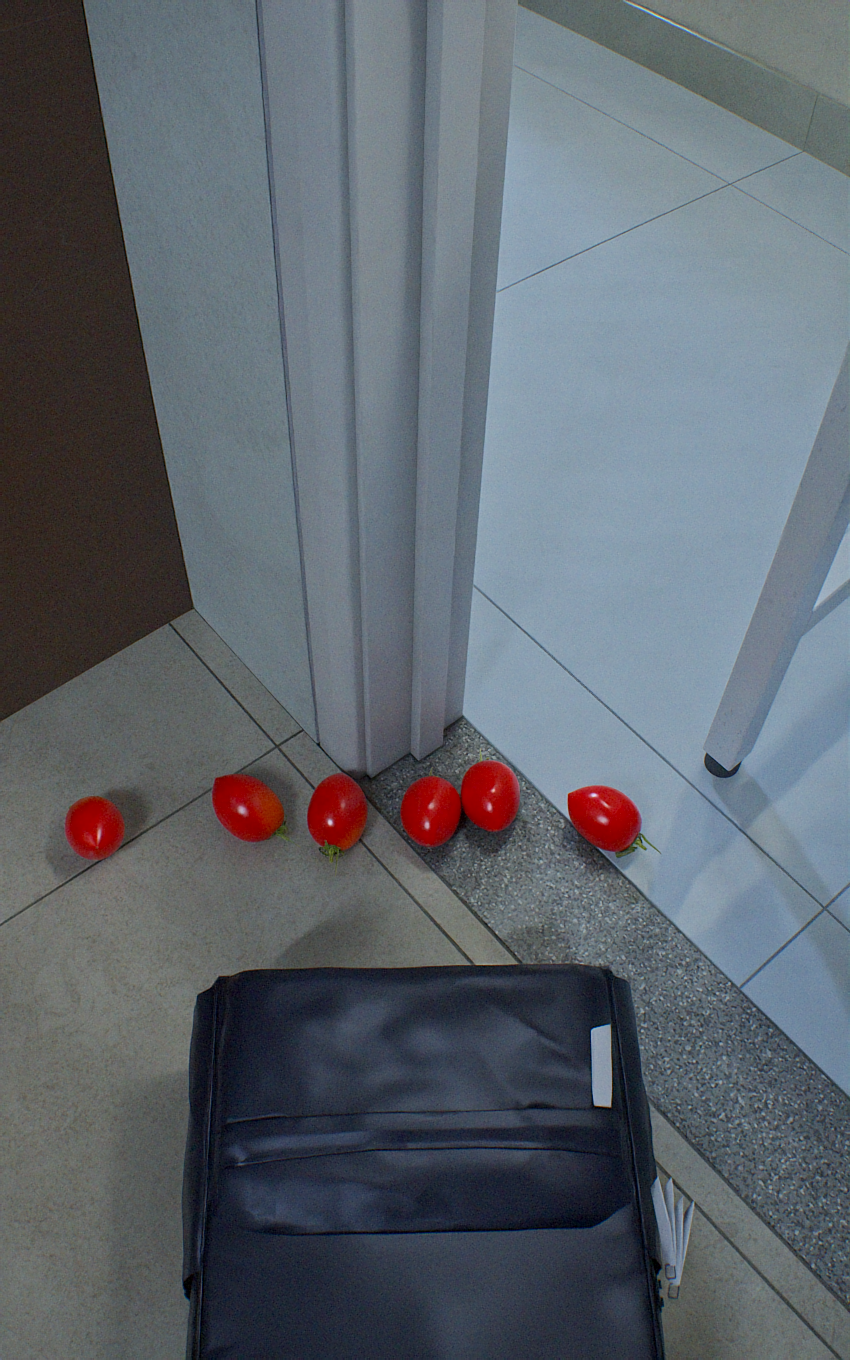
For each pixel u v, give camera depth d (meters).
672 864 1.000
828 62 1.615
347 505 0.776
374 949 0.951
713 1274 0.798
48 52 0.693
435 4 0.534
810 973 0.939
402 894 0.980
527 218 1.582
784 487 1.275
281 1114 0.703
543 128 1.737
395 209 0.619
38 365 0.850
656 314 1.456
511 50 0.594
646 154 1.698
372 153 0.582
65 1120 0.859
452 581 0.893
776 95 1.706
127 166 0.760
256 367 0.762
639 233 1.567
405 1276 0.651
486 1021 0.739
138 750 1.061
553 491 1.263
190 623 1.149
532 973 0.767
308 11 0.521
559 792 1.041
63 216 0.781
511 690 1.107
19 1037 0.897
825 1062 0.894
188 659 1.123
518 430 1.320
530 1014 0.744
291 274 0.663
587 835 0.985
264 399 0.777
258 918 0.965
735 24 1.704
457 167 0.610
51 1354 0.758
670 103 1.801
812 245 1.565
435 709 1.013
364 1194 0.671
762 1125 0.864
